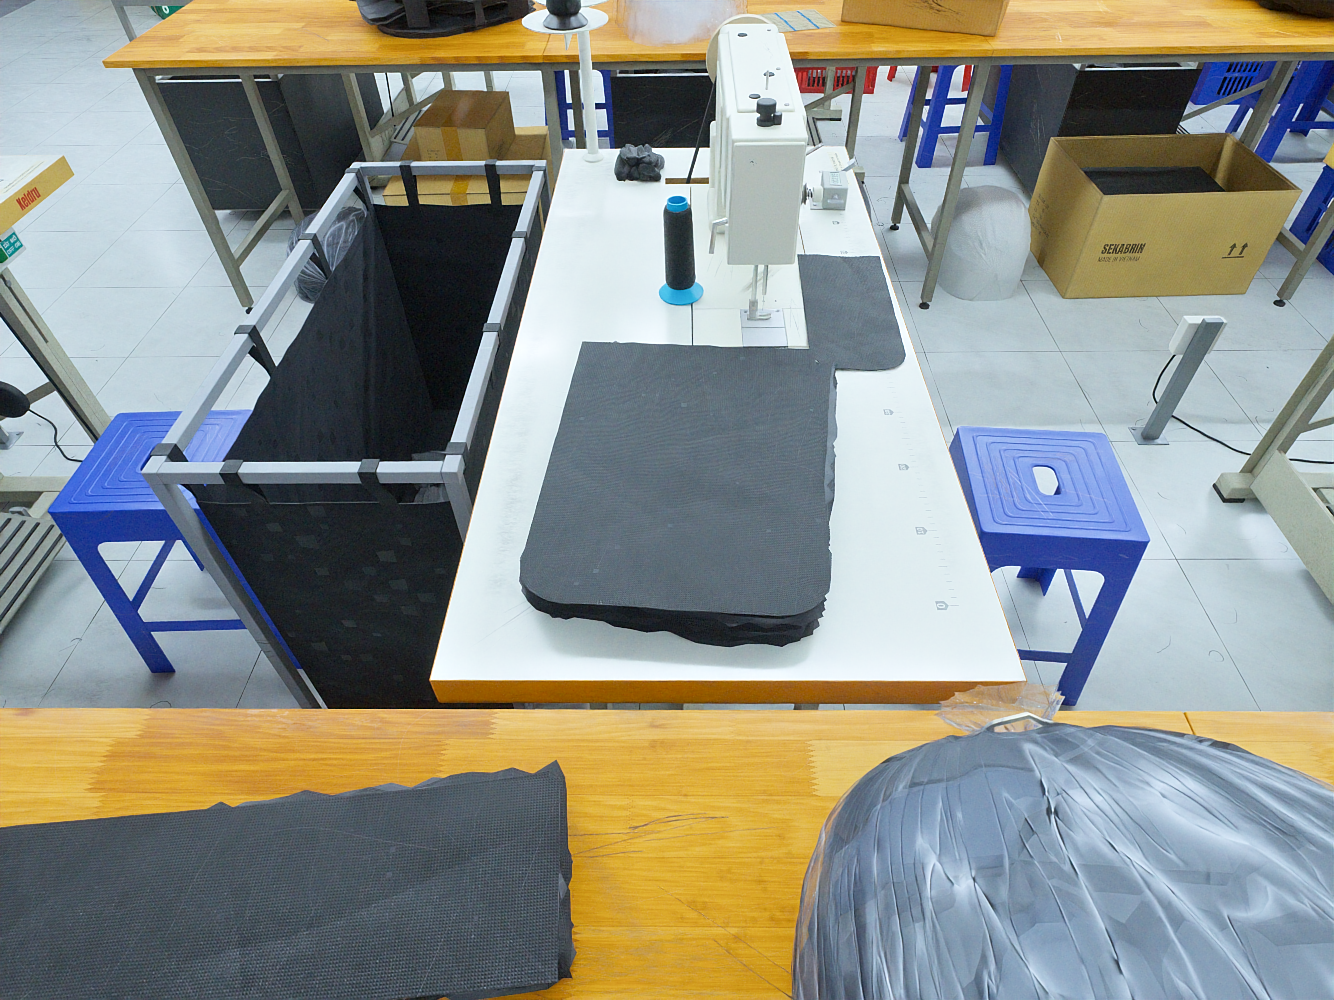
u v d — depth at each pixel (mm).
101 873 572
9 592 1704
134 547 1880
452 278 1759
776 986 565
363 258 1593
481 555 848
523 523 879
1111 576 1312
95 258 2841
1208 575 1771
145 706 1585
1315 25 2044
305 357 1349
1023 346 2382
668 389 966
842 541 853
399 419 1789
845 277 1222
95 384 2325
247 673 1635
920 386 1037
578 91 2564
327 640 1276
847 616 785
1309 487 1716
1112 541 1259
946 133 3162
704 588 753
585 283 1227
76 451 2121
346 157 3167
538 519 818
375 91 3464
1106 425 2127
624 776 674
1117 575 1309
